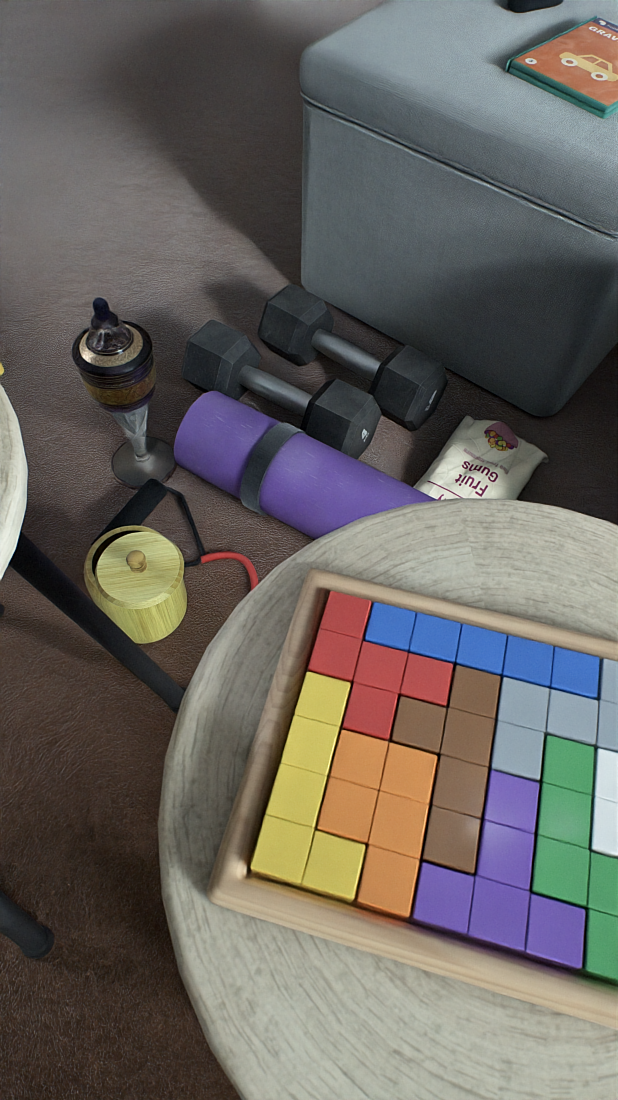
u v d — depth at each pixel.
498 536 0.358
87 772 0.743
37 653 0.812
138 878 0.691
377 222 0.951
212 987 0.254
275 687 0.301
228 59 1.558
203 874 0.273
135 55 1.560
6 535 0.358
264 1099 0.237
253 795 0.276
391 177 0.890
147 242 1.214
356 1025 0.248
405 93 0.810
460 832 0.267
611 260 0.785
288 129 1.411
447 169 0.833
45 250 1.197
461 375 1.039
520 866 0.261
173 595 0.771
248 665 0.319
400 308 1.027
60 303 1.128
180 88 1.489
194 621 0.837
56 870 0.693
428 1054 0.244
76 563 0.876
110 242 1.212
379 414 0.949
